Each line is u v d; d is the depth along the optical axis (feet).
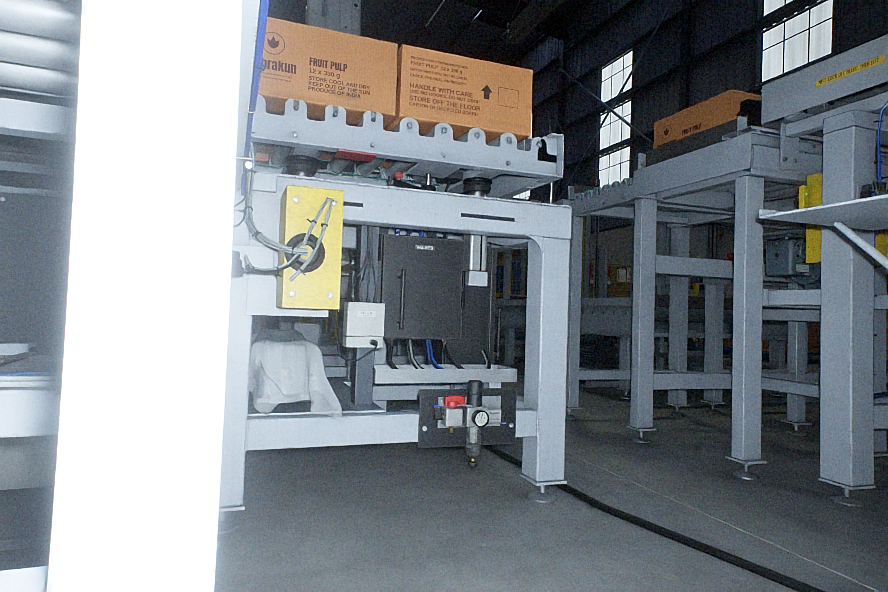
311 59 4.905
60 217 5.608
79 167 0.757
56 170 6.443
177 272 0.792
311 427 4.592
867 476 5.616
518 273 29.653
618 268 38.358
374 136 5.030
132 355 0.771
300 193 4.015
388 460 6.588
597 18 62.744
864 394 5.633
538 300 5.366
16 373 2.390
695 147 7.411
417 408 9.828
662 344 18.156
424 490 5.537
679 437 8.476
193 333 0.797
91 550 0.751
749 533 4.767
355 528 4.532
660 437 8.422
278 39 4.818
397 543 4.269
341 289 11.447
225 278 0.814
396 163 6.440
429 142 5.203
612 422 9.468
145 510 0.772
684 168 7.378
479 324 6.064
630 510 5.189
